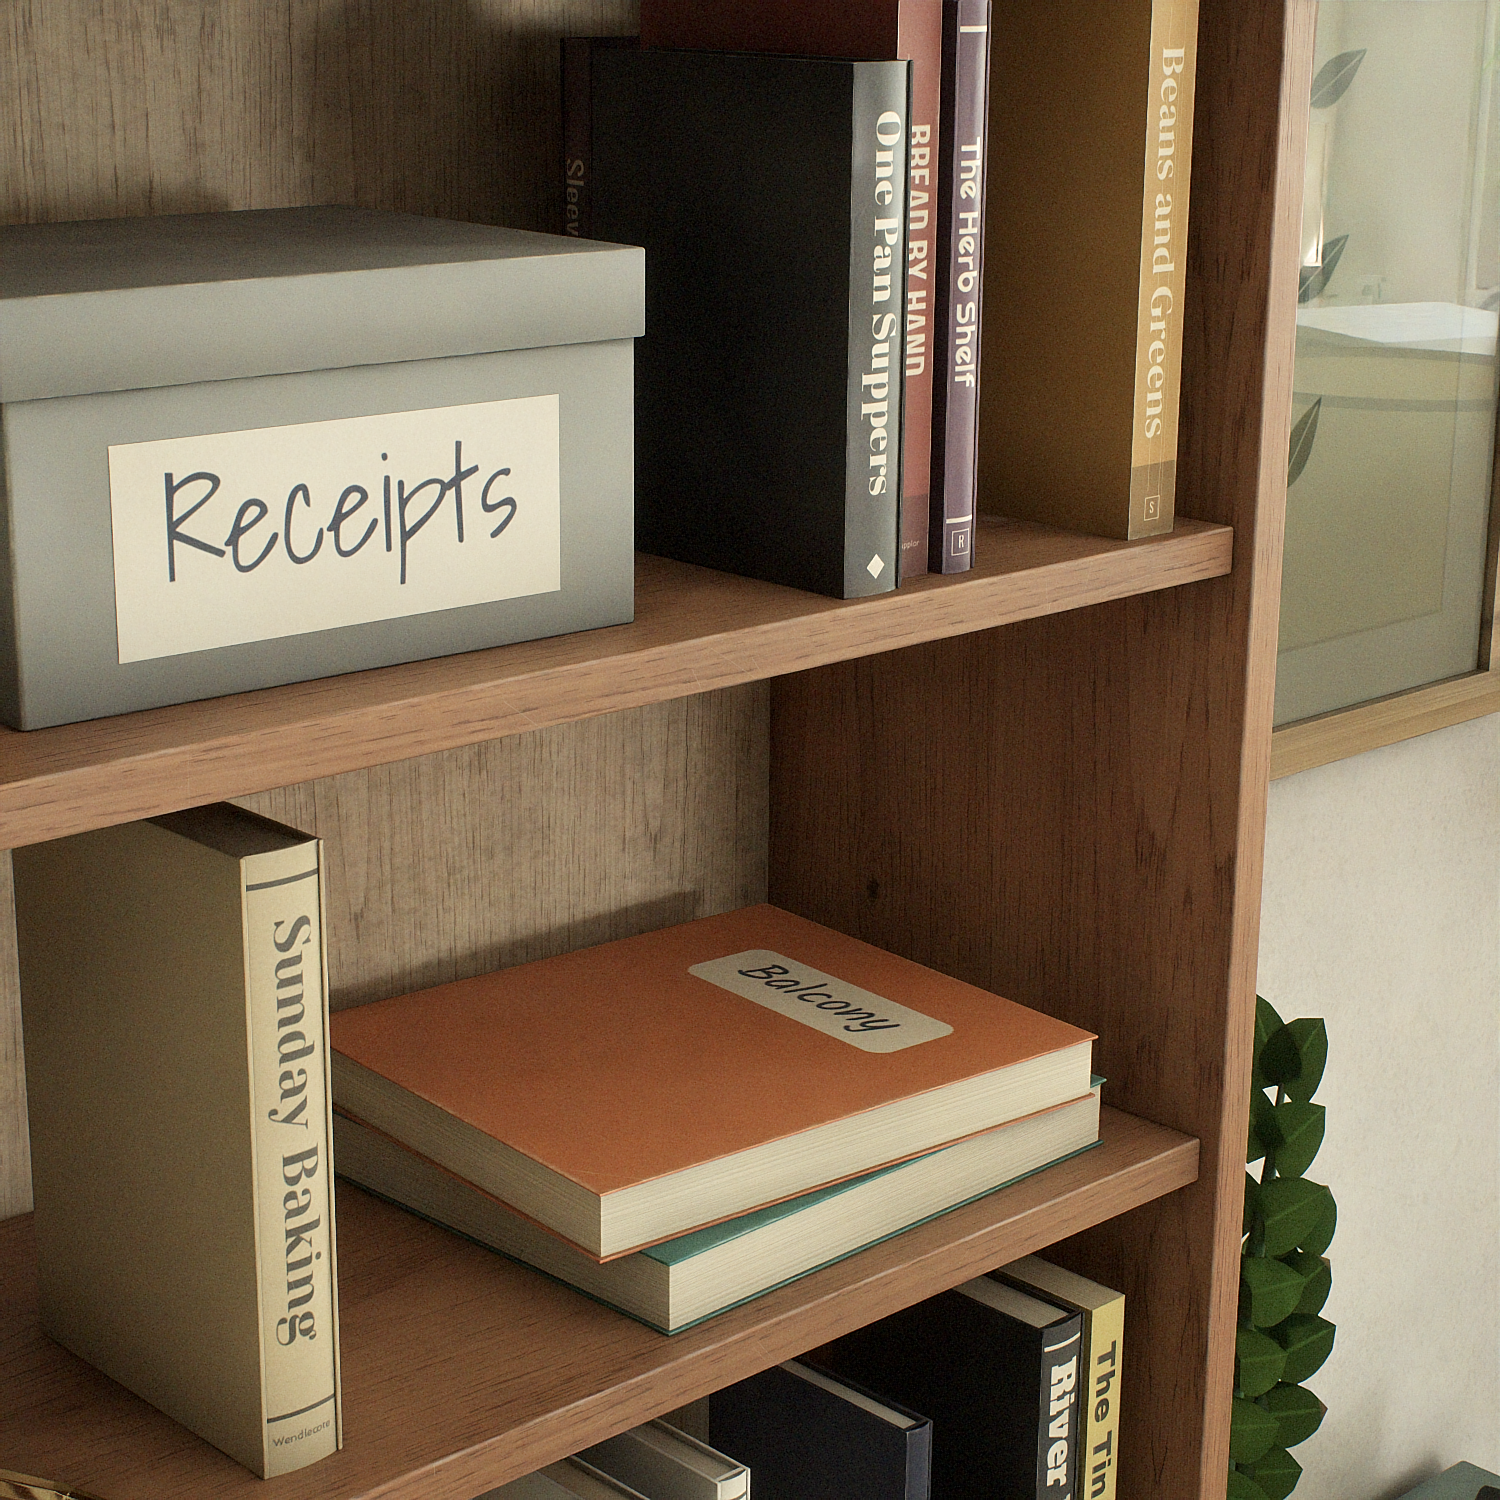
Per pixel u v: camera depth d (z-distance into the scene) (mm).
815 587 1079
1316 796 1809
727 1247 1112
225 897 943
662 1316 1099
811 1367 1273
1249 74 1161
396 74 1208
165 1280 1018
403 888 1299
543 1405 1045
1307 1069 1539
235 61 1155
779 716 1430
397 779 1284
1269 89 1156
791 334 1064
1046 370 1191
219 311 896
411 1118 1180
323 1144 981
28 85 1096
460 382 962
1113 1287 1335
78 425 876
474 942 1334
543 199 1274
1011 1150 1229
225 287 895
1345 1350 1966
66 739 880
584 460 1002
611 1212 1087
